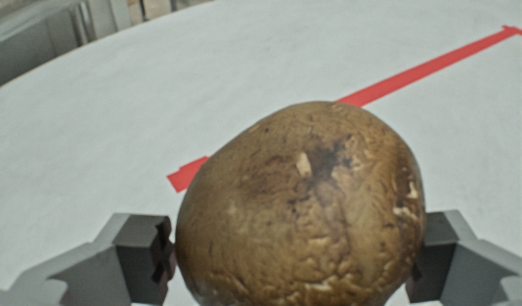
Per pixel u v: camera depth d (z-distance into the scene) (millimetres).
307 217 68
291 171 74
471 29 367
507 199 175
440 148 216
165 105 296
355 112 83
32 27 1092
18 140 292
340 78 296
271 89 294
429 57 314
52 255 184
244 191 77
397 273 69
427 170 203
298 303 67
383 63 311
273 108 272
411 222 72
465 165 201
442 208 180
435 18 396
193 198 85
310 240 66
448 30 365
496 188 183
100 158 251
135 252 82
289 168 75
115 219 92
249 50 360
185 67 349
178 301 158
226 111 277
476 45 331
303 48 350
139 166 238
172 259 98
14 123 321
